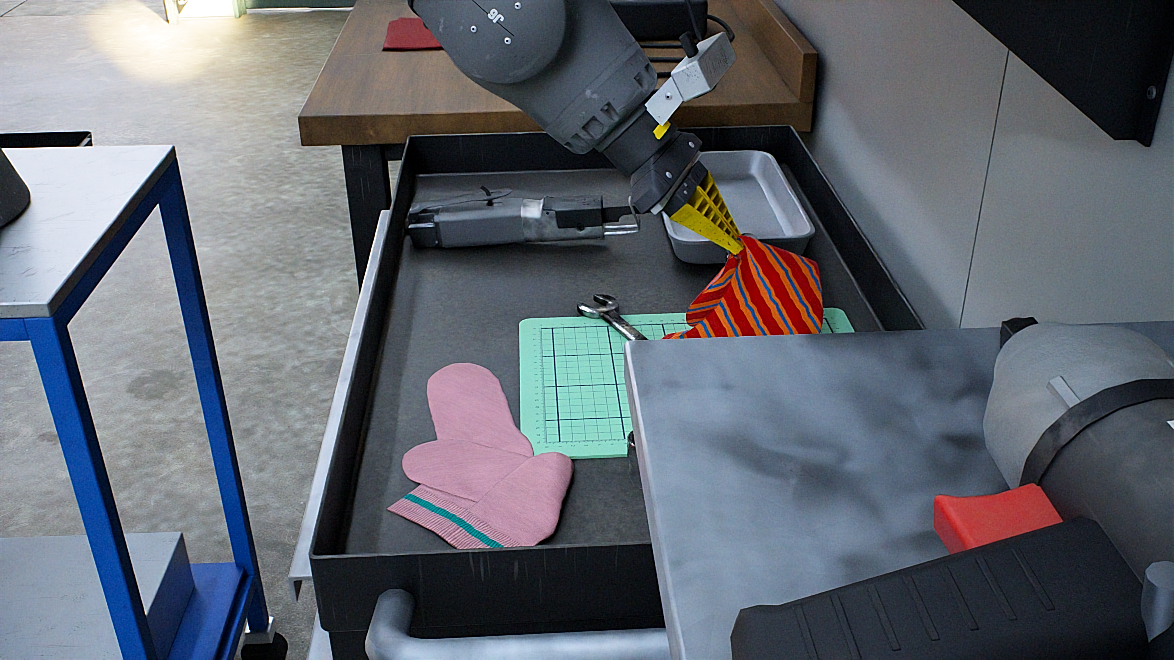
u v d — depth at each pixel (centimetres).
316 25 540.6
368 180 142.5
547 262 114.6
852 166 124.9
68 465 111.7
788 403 45.3
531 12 82.3
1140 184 66.3
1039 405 35.4
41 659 139.6
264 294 295.5
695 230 92.8
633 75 88.5
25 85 459.3
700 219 91.8
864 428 43.7
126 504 218.5
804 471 41.3
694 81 84.7
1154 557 29.1
